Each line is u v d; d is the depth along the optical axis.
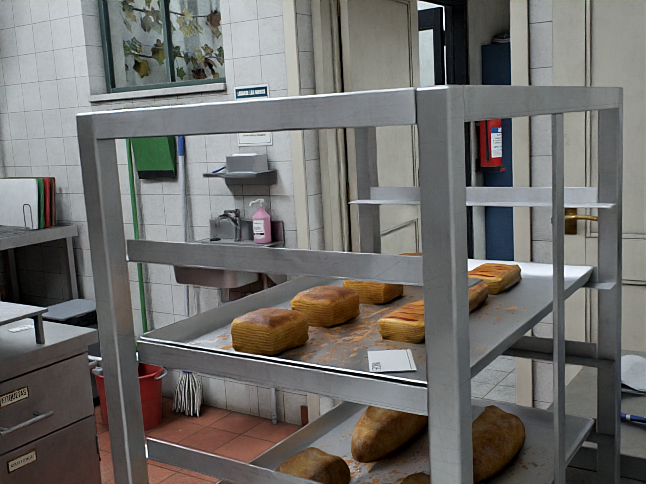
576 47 2.310
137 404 0.733
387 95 0.509
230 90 3.313
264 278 3.331
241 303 0.867
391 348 0.712
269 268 0.623
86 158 0.687
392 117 0.510
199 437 3.343
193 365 0.691
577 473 1.061
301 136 3.131
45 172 4.109
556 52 2.343
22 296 4.415
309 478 0.793
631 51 2.243
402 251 3.845
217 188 3.449
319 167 3.249
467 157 5.040
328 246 3.298
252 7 3.175
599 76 2.301
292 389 0.631
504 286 0.905
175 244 0.678
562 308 0.737
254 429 3.396
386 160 3.640
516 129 2.629
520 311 0.814
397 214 3.746
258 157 3.176
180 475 2.989
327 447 0.967
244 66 3.250
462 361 0.521
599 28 2.279
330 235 3.282
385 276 0.563
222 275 3.075
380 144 3.575
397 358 0.677
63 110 3.944
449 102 0.487
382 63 3.568
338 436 0.999
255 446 3.217
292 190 3.219
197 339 0.778
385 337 0.740
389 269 0.560
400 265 0.554
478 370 0.623
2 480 1.708
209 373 0.681
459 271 0.510
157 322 3.817
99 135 0.672
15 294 4.329
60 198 4.076
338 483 0.822
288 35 3.083
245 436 3.326
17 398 1.729
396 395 0.575
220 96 3.350
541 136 2.600
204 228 3.534
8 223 3.994
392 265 0.558
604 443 0.943
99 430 3.485
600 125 0.911
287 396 3.425
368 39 3.429
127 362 0.720
